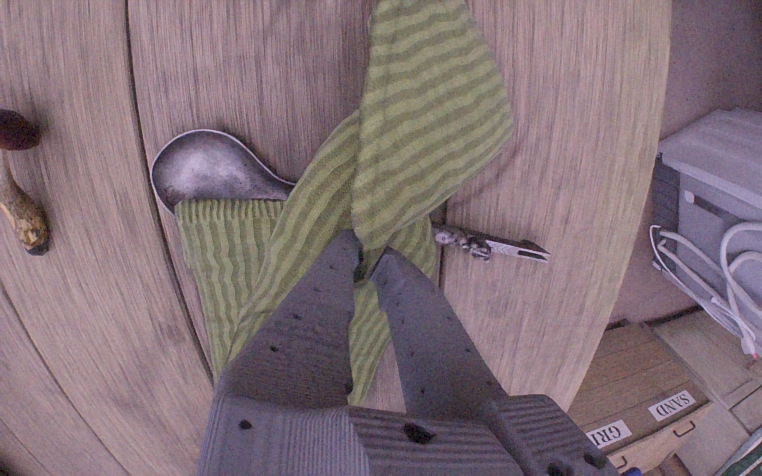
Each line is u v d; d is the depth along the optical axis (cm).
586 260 16.2
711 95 106.0
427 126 9.2
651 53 12.0
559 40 11.5
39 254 11.4
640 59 12.1
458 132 9.7
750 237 74.6
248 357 5.2
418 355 8.0
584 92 12.5
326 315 6.9
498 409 5.2
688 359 123.2
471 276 15.4
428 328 8.0
